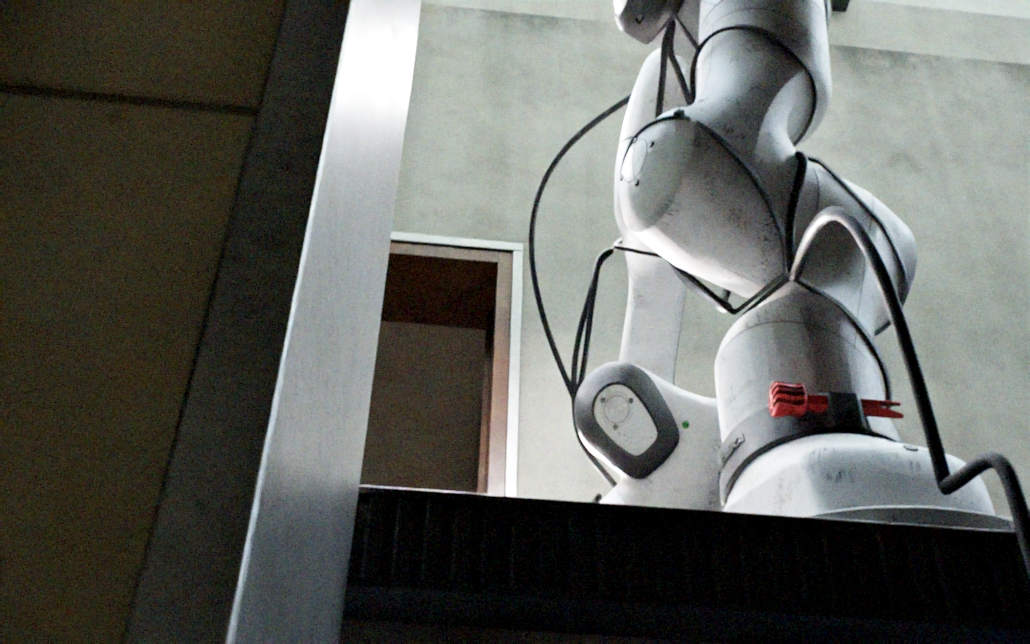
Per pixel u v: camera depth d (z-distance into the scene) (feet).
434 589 1.457
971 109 8.573
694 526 1.551
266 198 0.861
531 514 1.558
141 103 0.953
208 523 0.687
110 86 0.954
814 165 2.711
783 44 2.840
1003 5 9.502
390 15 1.460
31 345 0.780
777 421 2.191
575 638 1.575
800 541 1.551
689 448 3.457
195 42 0.999
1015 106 8.649
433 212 7.344
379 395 12.820
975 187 8.016
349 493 1.364
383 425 13.257
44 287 0.813
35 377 0.764
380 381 12.624
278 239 0.836
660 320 3.910
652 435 3.451
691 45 3.480
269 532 0.753
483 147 7.779
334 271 1.028
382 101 1.432
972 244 7.647
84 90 0.955
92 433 0.741
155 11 1.021
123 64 0.972
